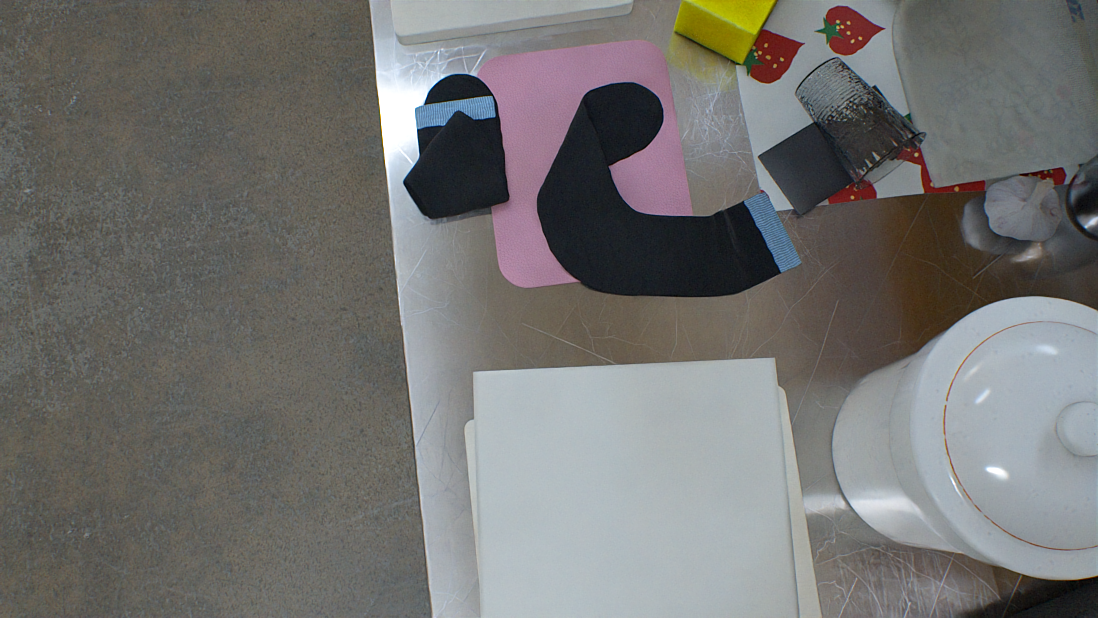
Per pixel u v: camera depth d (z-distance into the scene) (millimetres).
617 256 782
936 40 823
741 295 780
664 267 780
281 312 1697
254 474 1638
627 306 778
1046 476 531
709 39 810
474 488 740
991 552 546
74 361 1679
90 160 1758
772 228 790
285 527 1619
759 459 744
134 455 1644
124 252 1721
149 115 1777
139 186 1747
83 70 1796
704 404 753
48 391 1668
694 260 782
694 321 776
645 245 784
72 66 1798
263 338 1688
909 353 770
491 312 777
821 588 732
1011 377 546
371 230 1729
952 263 786
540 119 810
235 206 1739
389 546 1612
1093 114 809
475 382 759
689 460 744
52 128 1772
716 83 820
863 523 742
